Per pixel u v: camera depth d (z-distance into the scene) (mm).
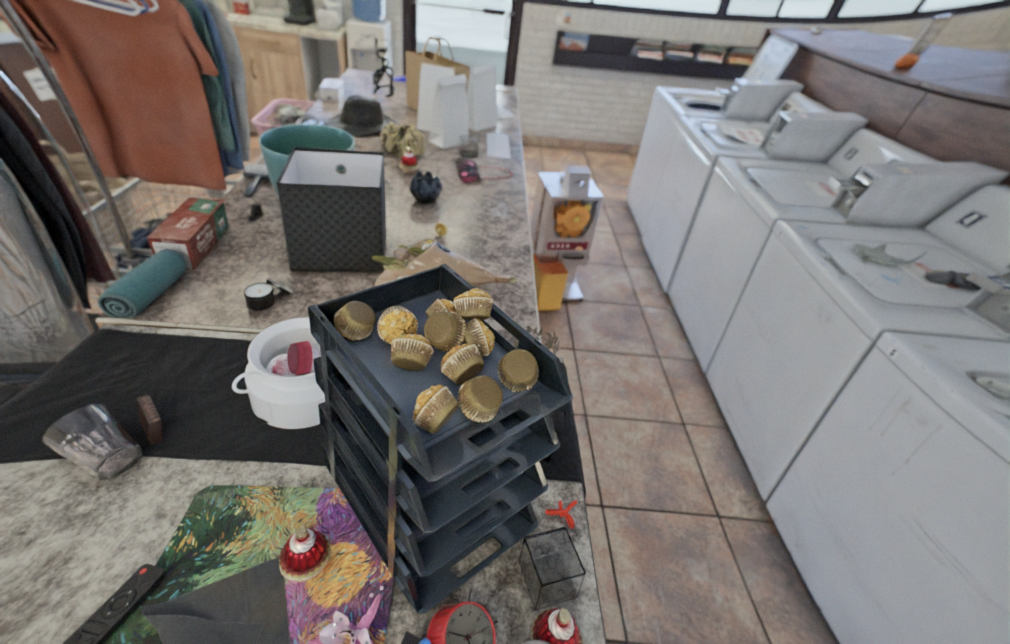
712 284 2660
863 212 2159
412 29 4816
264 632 817
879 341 1603
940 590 1460
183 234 1506
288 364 1093
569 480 1069
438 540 824
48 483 997
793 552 1926
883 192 2111
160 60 1889
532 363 787
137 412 1120
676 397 2570
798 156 2747
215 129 2103
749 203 2378
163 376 1201
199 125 2003
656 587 1832
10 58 3095
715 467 2258
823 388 1813
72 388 1160
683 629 1741
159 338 1298
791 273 2033
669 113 3495
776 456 2040
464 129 2563
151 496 978
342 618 796
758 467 2152
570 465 1096
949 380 1439
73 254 1383
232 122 2141
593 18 4606
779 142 2705
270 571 882
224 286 1493
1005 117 2152
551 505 1026
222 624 823
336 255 1564
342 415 868
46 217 1340
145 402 1067
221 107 2055
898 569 1548
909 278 1852
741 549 1977
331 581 877
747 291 2330
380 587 858
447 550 806
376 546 925
